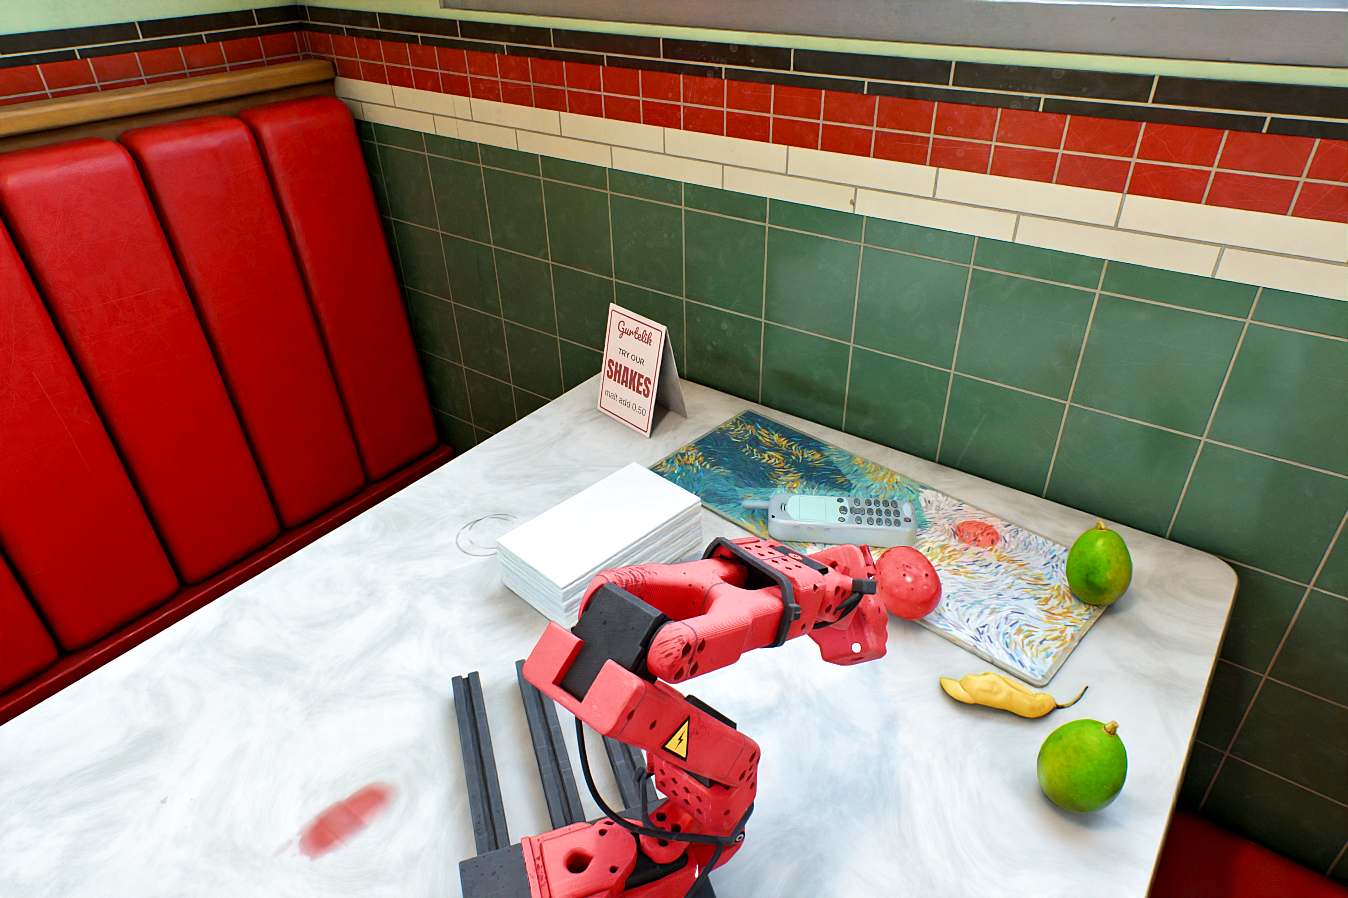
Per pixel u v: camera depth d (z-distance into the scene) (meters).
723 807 0.429
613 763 0.577
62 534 1.028
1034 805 0.563
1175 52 0.632
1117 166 0.680
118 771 0.602
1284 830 0.852
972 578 0.740
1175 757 0.591
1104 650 0.673
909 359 0.866
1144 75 0.642
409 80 1.129
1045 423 0.810
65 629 1.057
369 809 0.570
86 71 1.031
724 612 0.363
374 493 1.366
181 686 0.665
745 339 0.982
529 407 1.293
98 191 0.978
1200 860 0.840
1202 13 0.614
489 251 1.186
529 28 0.969
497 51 1.013
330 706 0.644
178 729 0.631
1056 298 0.752
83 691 0.664
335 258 1.222
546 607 0.710
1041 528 0.801
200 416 1.122
